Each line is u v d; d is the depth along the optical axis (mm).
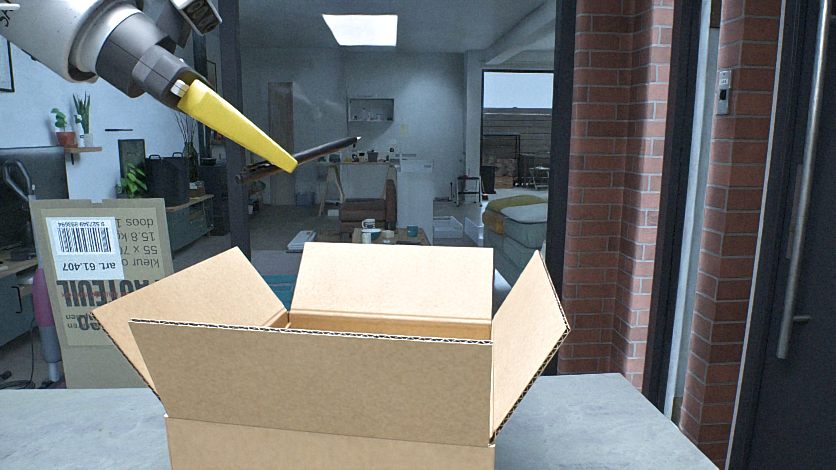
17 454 665
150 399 821
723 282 1410
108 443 698
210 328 379
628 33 1874
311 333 371
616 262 2034
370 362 374
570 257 2019
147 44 398
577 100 1908
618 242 2020
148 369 413
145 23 405
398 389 384
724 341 1444
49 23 368
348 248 747
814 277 1235
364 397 393
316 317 705
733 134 1339
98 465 649
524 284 601
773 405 1371
